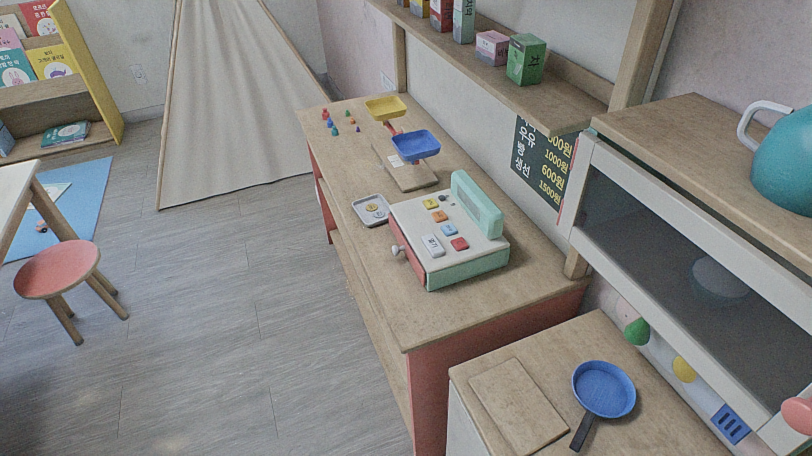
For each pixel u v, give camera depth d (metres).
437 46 0.900
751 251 0.356
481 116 1.084
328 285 1.689
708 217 0.391
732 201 0.380
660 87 0.617
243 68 2.095
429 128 1.340
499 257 0.866
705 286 0.484
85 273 1.391
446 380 0.907
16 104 2.252
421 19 1.049
